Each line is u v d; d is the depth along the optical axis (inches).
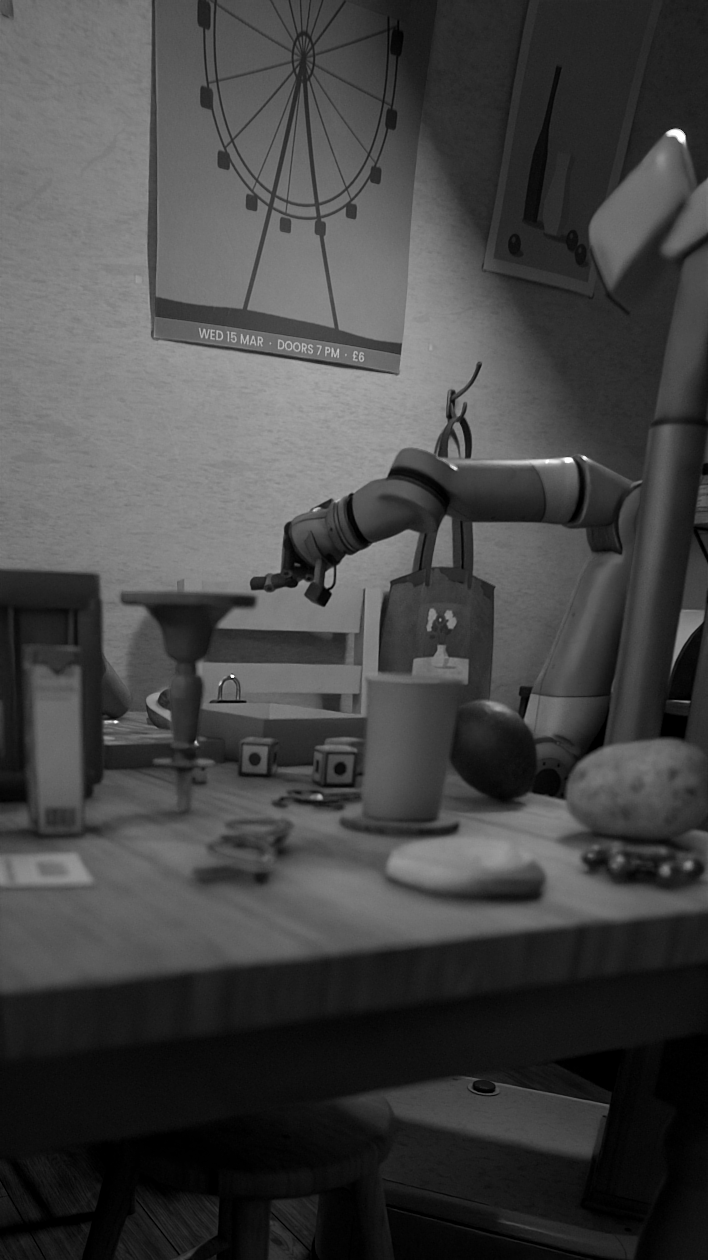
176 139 61.74
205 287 65.60
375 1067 23.34
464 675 83.36
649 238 33.58
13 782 32.31
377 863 25.79
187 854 26.20
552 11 69.10
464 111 68.69
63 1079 20.02
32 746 26.68
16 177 59.24
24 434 64.89
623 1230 47.15
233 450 70.76
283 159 64.75
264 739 40.12
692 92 75.33
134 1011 17.24
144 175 61.93
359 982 19.04
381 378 73.08
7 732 31.94
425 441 76.32
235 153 63.43
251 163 64.02
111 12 58.88
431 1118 57.46
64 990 16.55
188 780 31.66
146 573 71.48
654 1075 45.86
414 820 29.75
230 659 76.38
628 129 73.65
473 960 20.03
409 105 66.88
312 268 67.90
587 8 70.07
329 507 44.74
